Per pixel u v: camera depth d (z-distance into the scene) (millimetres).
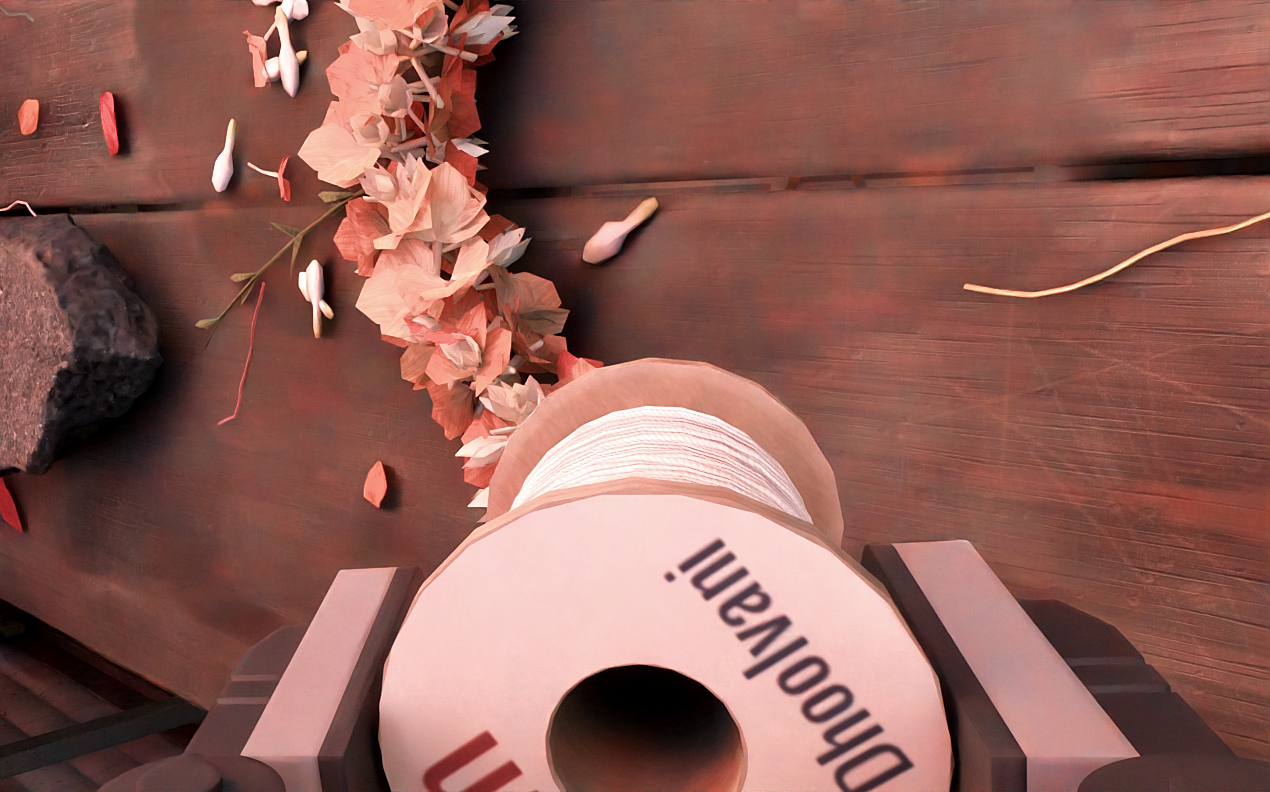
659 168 234
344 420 320
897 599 88
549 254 258
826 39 205
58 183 428
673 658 78
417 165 255
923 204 196
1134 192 173
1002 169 371
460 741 83
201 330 368
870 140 202
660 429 110
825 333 211
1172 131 169
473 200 254
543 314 252
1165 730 73
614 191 484
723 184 445
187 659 401
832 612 74
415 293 250
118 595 433
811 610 74
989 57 186
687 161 229
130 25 377
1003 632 80
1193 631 174
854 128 203
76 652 2084
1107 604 183
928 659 75
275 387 342
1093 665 82
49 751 1136
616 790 86
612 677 104
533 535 79
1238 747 172
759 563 75
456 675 83
